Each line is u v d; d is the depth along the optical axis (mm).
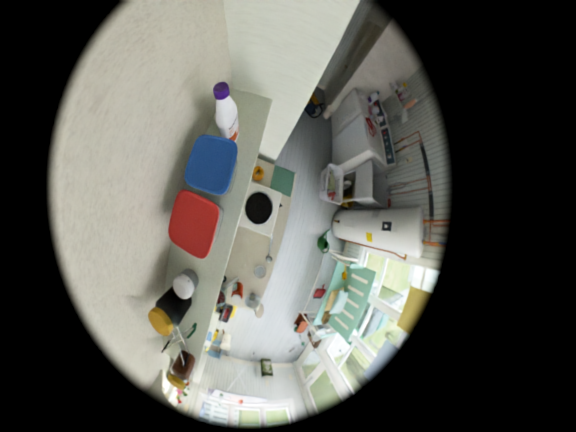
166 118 161
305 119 2002
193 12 80
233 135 277
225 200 291
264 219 724
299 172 1810
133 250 132
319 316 1031
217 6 105
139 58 61
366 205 1145
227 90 166
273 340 1274
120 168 94
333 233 1608
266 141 694
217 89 162
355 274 1022
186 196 207
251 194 756
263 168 869
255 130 325
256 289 718
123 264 104
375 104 1048
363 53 671
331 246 1605
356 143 1184
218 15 126
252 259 759
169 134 182
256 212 731
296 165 1829
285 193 833
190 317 226
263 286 722
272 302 1448
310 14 95
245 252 768
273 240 784
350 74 1089
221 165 218
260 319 1382
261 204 739
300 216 1693
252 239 784
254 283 727
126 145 96
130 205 124
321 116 2043
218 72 253
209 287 250
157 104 126
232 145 225
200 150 223
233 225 281
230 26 169
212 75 236
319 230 1655
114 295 67
